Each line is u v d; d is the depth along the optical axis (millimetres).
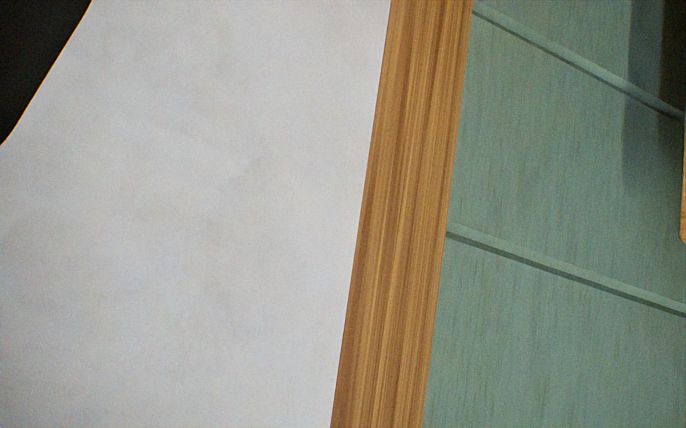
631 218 609
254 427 436
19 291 381
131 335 407
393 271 488
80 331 394
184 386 419
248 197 451
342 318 474
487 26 555
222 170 445
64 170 399
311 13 487
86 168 405
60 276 392
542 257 558
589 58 605
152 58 431
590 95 601
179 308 423
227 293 438
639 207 616
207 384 425
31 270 385
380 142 497
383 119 500
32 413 377
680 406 615
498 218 540
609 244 593
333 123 486
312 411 456
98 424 393
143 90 426
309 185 473
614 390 579
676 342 621
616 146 610
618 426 577
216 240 438
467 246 523
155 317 415
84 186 404
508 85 559
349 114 493
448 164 520
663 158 638
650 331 606
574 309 567
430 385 495
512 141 554
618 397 580
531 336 543
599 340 577
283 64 473
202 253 433
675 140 648
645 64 639
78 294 396
